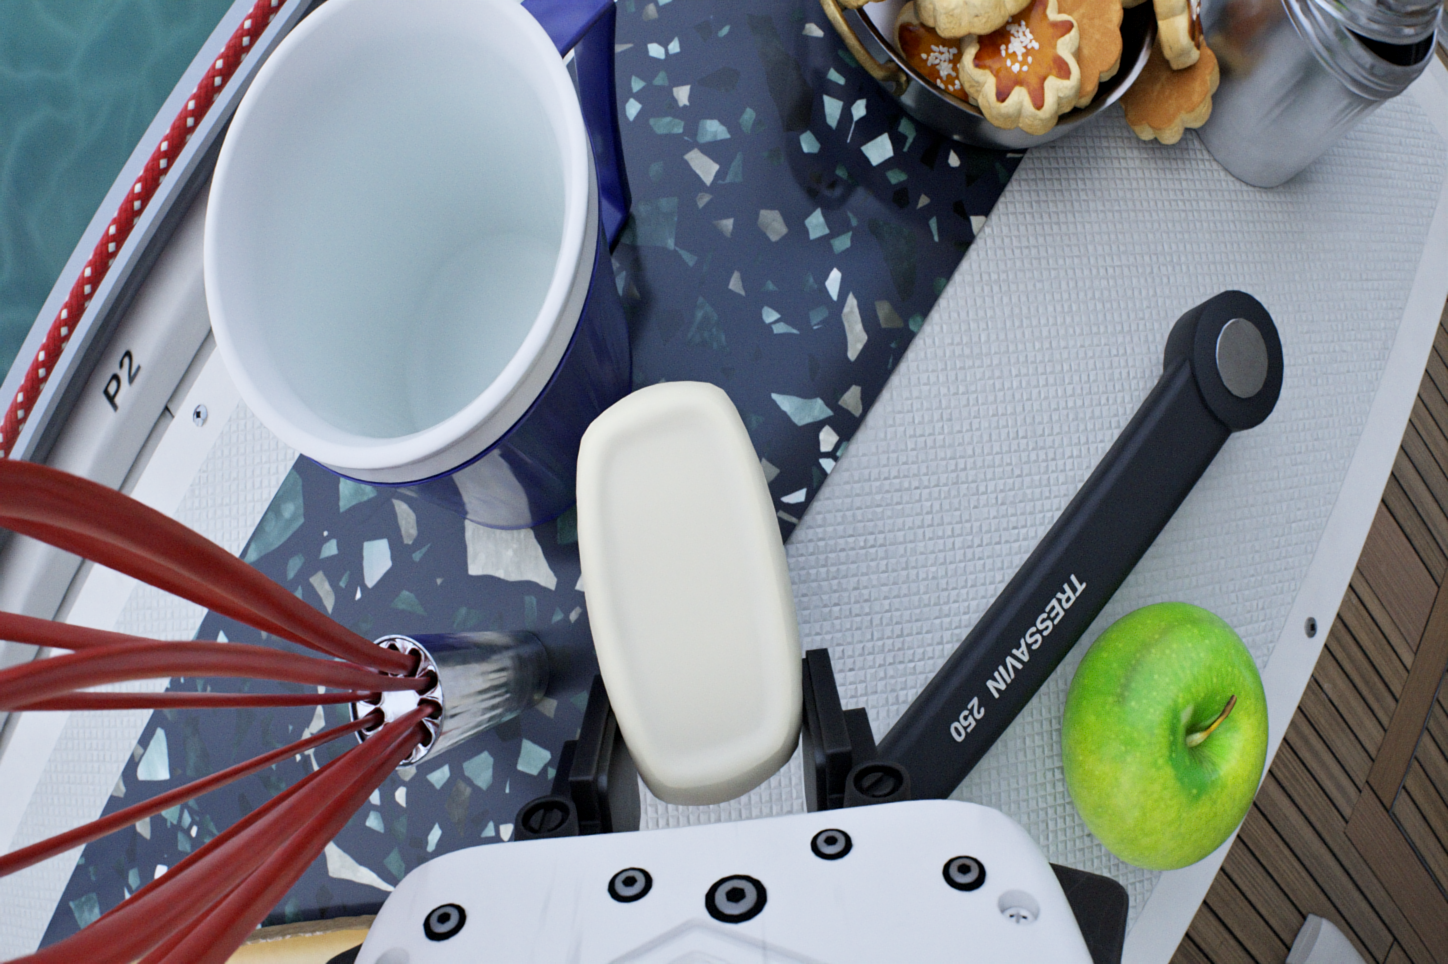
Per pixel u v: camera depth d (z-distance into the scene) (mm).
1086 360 326
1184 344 284
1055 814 308
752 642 167
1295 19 255
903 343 322
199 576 87
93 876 294
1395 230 337
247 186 186
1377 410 329
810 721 165
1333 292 333
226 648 71
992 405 323
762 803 307
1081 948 90
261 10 301
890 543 318
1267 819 1134
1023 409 324
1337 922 1117
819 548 317
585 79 251
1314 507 322
